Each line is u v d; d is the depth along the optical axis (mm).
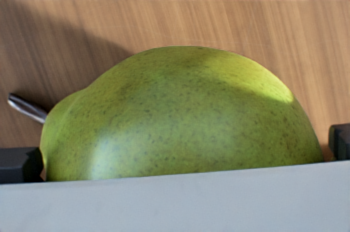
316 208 72
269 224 69
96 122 122
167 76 123
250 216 72
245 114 119
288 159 120
